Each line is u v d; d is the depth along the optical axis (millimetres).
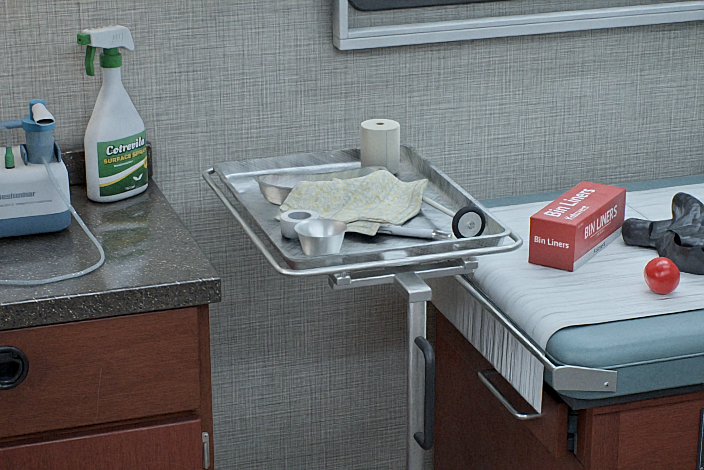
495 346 2591
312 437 3074
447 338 2890
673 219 2793
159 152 2809
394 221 2435
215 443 3017
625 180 3100
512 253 2684
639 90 3048
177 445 2474
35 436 2423
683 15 2975
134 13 2720
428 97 2925
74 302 2338
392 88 2899
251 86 2820
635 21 2950
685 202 2756
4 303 2309
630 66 3026
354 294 3005
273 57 2815
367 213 2474
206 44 2773
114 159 2661
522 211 2866
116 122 2653
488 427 2838
